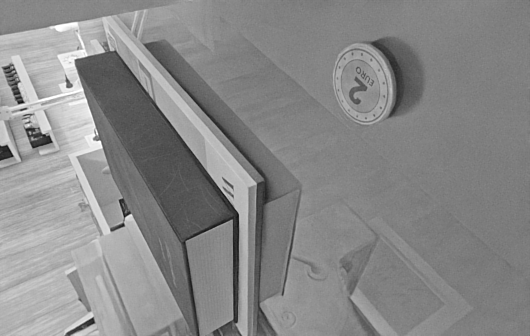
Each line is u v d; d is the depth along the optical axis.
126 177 0.361
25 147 1.604
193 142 0.285
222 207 0.258
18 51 2.078
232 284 0.322
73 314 1.154
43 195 1.443
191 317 0.323
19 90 1.717
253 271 0.292
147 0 0.066
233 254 0.291
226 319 0.361
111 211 1.387
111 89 0.346
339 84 0.130
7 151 1.511
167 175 0.276
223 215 0.253
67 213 1.395
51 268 1.249
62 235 1.333
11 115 1.520
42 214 1.386
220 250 0.278
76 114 1.763
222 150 0.248
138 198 0.342
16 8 0.057
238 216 0.255
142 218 0.373
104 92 0.342
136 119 0.318
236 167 0.237
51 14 0.060
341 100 0.132
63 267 1.253
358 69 0.120
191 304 0.298
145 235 0.406
